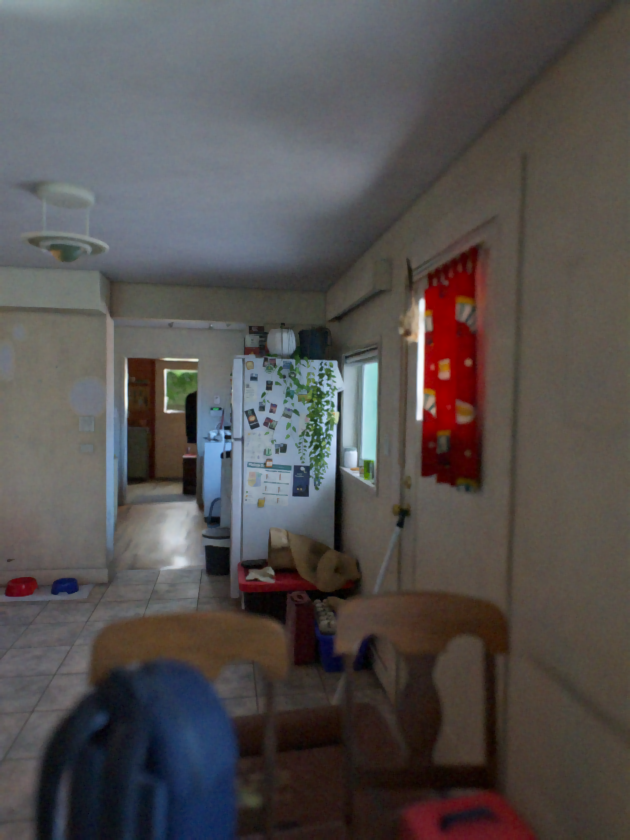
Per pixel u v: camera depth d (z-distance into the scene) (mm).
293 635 3069
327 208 2590
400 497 2613
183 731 926
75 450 4258
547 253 1454
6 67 1505
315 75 1517
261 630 1249
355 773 1364
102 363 4259
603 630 1226
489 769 1363
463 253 1872
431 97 1618
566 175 1376
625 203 1171
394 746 2026
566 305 1371
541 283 1480
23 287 3913
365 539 3289
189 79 1547
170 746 909
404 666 2568
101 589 4192
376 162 2073
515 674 1592
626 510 1160
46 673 2930
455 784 1367
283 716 2207
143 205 2593
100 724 983
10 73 1533
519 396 1585
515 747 1588
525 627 1542
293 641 3059
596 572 1251
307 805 1848
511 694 1613
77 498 4278
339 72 1501
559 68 1410
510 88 1564
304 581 3333
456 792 1988
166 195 2457
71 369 4225
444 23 1298
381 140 1895
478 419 1844
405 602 1402
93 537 4310
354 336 3621
